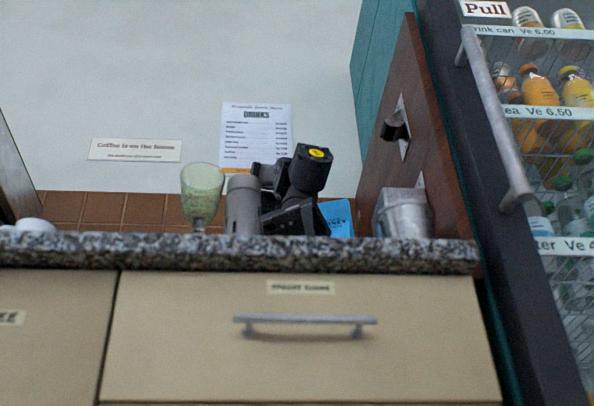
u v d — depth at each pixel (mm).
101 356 653
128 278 714
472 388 660
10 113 1705
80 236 706
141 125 1713
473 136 860
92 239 704
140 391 631
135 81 1827
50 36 1932
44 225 784
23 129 1670
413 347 685
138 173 1601
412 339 691
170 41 1960
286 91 1848
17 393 621
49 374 635
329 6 2150
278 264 726
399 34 1159
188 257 709
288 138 1719
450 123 930
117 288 727
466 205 860
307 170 954
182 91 1815
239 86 1847
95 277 712
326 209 1103
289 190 1011
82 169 1596
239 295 711
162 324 681
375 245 728
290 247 717
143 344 664
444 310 718
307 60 1950
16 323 668
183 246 707
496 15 1069
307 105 1816
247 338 677
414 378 662
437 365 674
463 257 727
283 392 642
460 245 737
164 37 1971
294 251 714
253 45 1978
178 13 2059
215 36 1994
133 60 1888
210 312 694
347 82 1896
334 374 658
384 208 818
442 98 971
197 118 1747
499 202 785
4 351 648
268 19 2074
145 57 1901
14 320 670
